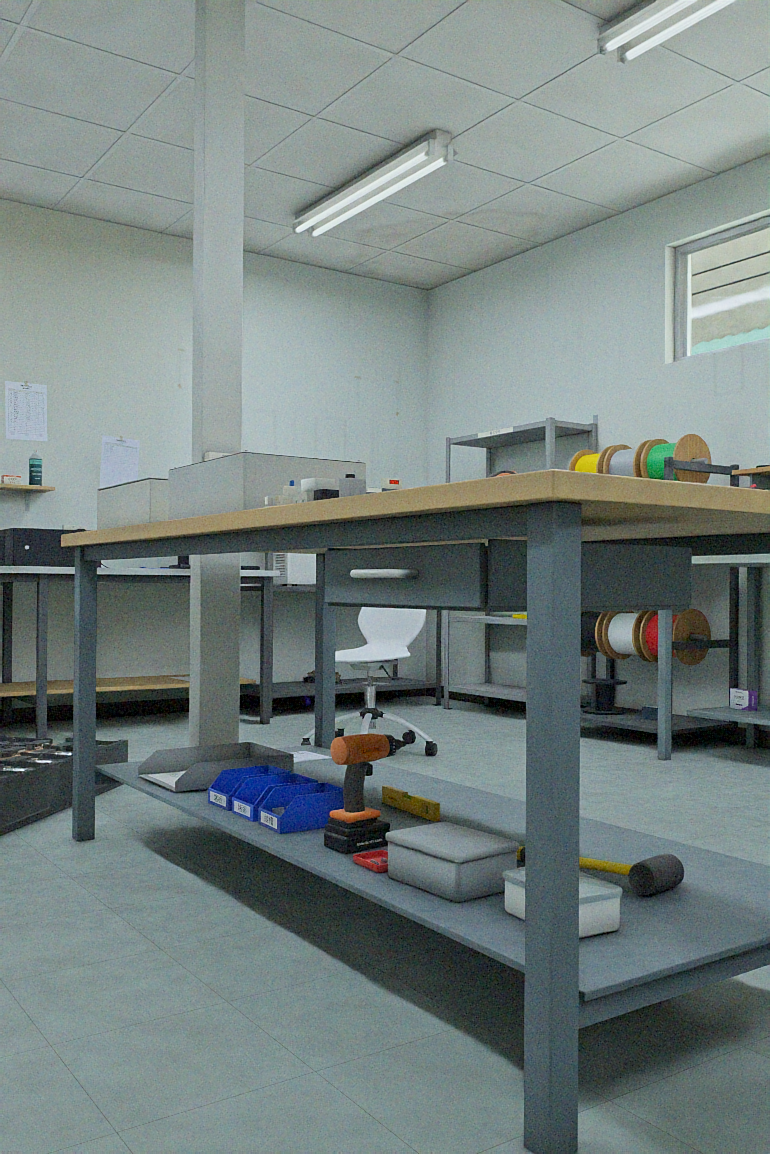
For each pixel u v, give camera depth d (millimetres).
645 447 4706
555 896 1254
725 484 4755
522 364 5939
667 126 4310
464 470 6380
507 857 1707
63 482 5349
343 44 3678
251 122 4301
